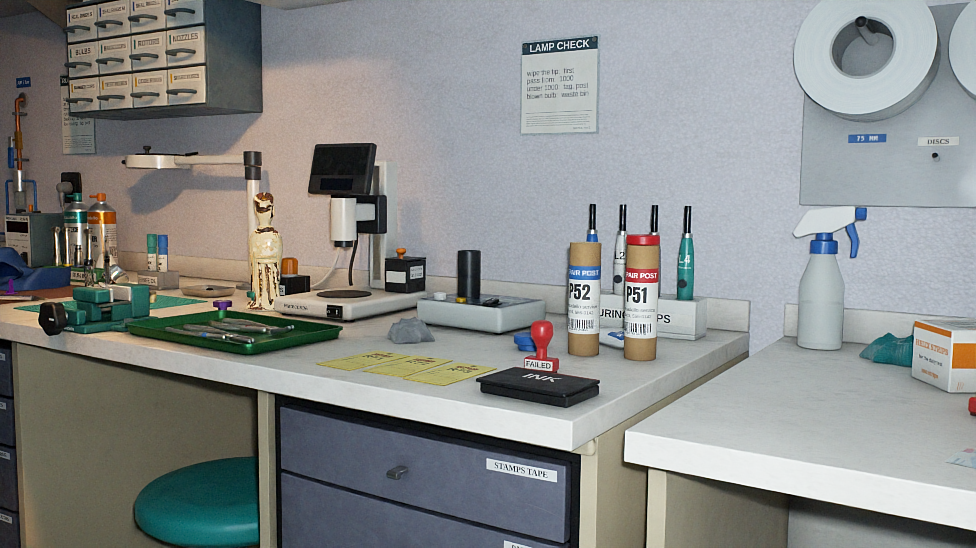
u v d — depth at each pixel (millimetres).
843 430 772
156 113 1909
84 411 1549
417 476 976
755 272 1303
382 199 1502
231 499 1390
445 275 1627
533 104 1488
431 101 1613
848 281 1231
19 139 2366
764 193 1287
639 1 1372
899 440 743
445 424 875
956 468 669
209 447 1797
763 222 1291
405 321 1210
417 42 1621
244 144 1905
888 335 1114
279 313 1452
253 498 1395
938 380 939
